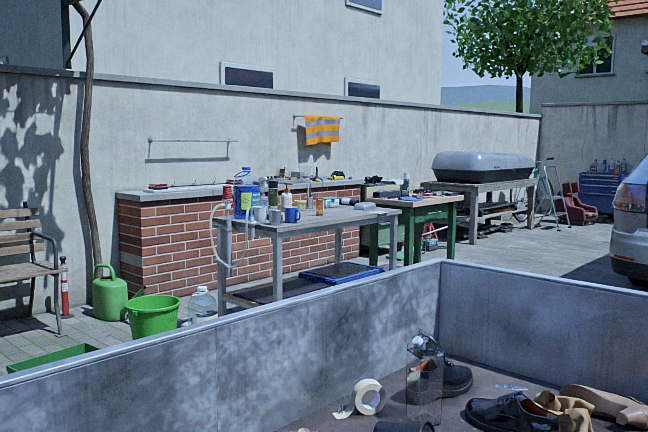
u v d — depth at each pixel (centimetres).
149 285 436.5
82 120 410.3
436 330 208.8
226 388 137.8
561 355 179.5
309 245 563.9
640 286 505.2
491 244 705.2
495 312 193.7
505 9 1701.0
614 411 156.1
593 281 522.3
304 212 384.6
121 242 449.7
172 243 448.1
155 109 465.0
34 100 395.5
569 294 176.2
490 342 196.0
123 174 449.8
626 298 165.1
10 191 389.6
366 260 605.8
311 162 605.4
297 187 539.9
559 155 1017.6
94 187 433.3
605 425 155.3
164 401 125.1
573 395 163.6
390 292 184.9
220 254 357.7
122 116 444.6
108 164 439.8
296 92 575.6
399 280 188.1
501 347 193.3
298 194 546.0
